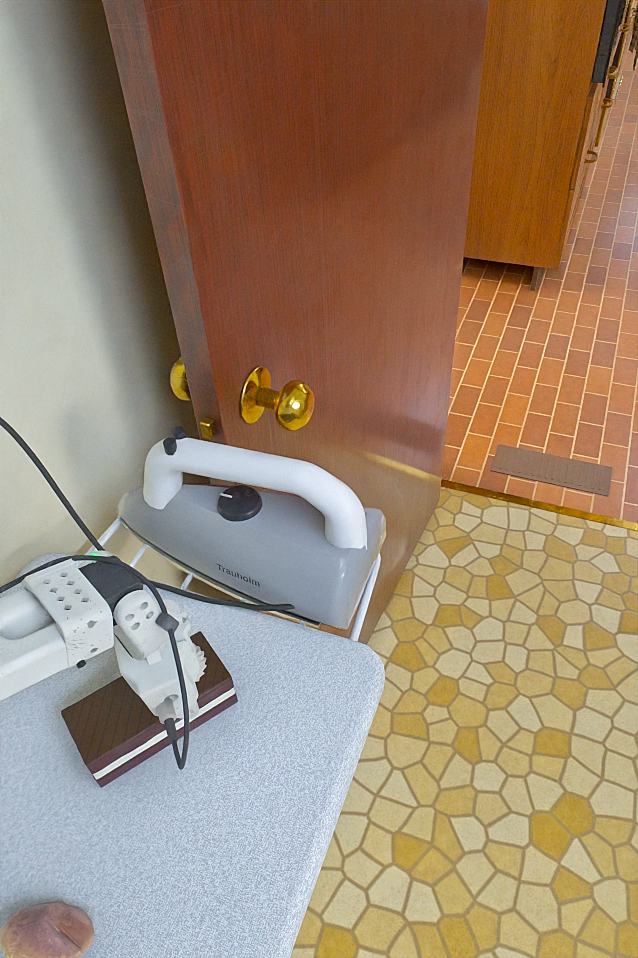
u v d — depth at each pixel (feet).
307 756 1.780
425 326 4.295
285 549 2.038
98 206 2.385
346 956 3.912
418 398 4.624
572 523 6.081
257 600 2.175
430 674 5.117
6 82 1.923
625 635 5.277
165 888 1.580
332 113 2.462
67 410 2.468
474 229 8.550
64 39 2.082
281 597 2.099
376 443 4.048
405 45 2.863
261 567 2.077
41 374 2.305
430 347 4.539
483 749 4.708
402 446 4.596
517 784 4.536
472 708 4.917
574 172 7.726
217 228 2.027
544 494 6.338
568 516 6.139
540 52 7.082
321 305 2.828
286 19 2.048
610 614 5.413
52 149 2.134
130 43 1.613
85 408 2.560
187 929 1.521
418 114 3.206
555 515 6.154
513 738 4.753
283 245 2.408
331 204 2.655
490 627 5.377
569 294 8.722
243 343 2.347
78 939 1.457
